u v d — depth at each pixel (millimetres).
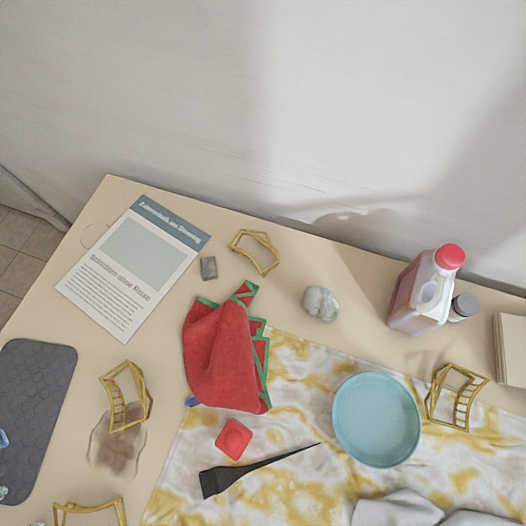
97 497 511
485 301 614
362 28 335
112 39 462
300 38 367
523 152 395
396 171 497
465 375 561
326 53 372
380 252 734
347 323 608
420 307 473
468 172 450
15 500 510
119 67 506
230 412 553
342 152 502
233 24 380
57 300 649
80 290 651
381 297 626
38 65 572
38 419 557
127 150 726
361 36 342
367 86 390
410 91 377
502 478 500
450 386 557
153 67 482
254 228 698
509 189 451
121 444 539
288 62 399
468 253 618
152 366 590
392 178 513
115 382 579
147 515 498
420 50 334
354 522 482
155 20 411
